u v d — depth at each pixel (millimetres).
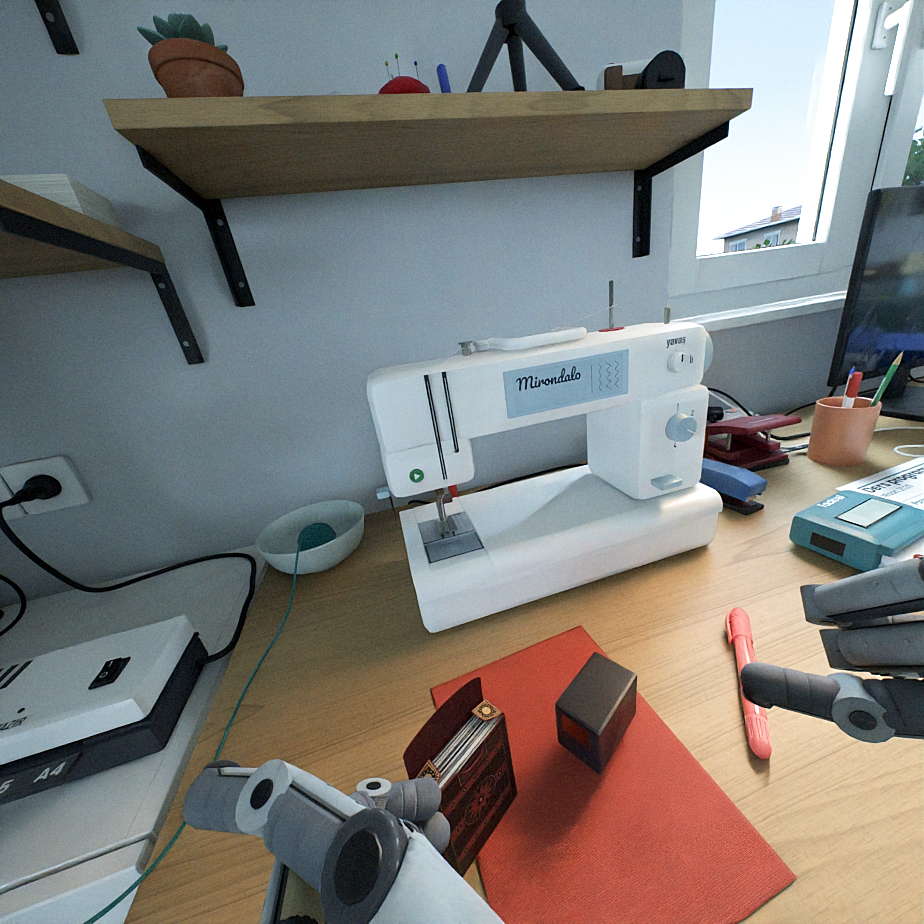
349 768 286
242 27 468
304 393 627
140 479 603
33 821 301
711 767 255
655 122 476
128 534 625
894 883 197
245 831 104
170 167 411
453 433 351
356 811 101
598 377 375
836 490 544
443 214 596
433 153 471
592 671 272
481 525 445
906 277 666
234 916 220
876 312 674
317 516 606
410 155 467
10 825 300
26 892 261
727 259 828
